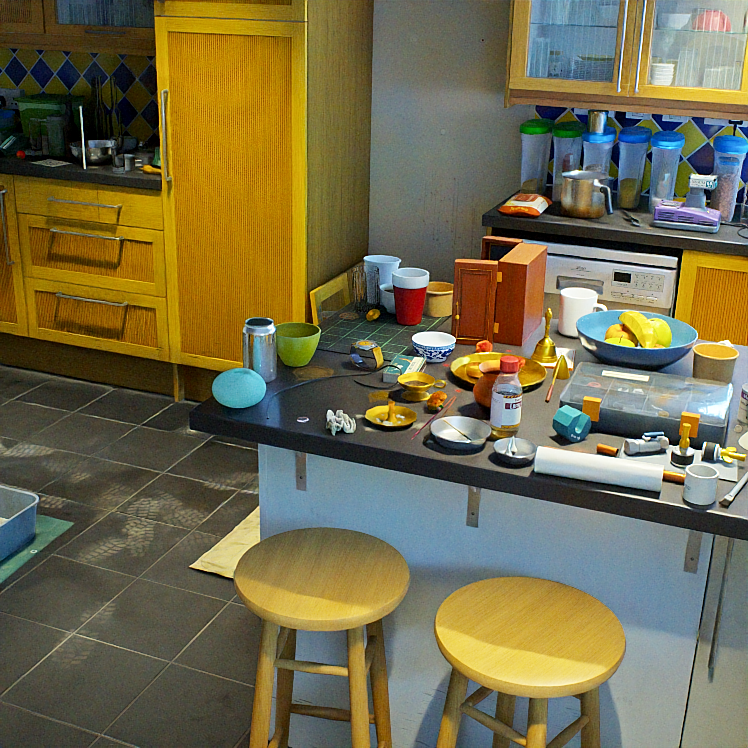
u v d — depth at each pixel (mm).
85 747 2406
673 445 1842
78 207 4159
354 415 1933
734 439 1871
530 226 3481
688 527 1639
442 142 4145
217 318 4087
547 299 3552
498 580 1894
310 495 2167
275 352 2051
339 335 2338
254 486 3635
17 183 4234
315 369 2145
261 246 3910
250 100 3733
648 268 3384
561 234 3450
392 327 2398
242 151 3811
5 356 4650
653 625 1967
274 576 1895
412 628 2179
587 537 1959
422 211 4271
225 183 3880
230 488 3617
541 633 1753
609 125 3876
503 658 1684
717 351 2167
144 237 4087
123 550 3219
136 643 2781
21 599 2958
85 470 3717
